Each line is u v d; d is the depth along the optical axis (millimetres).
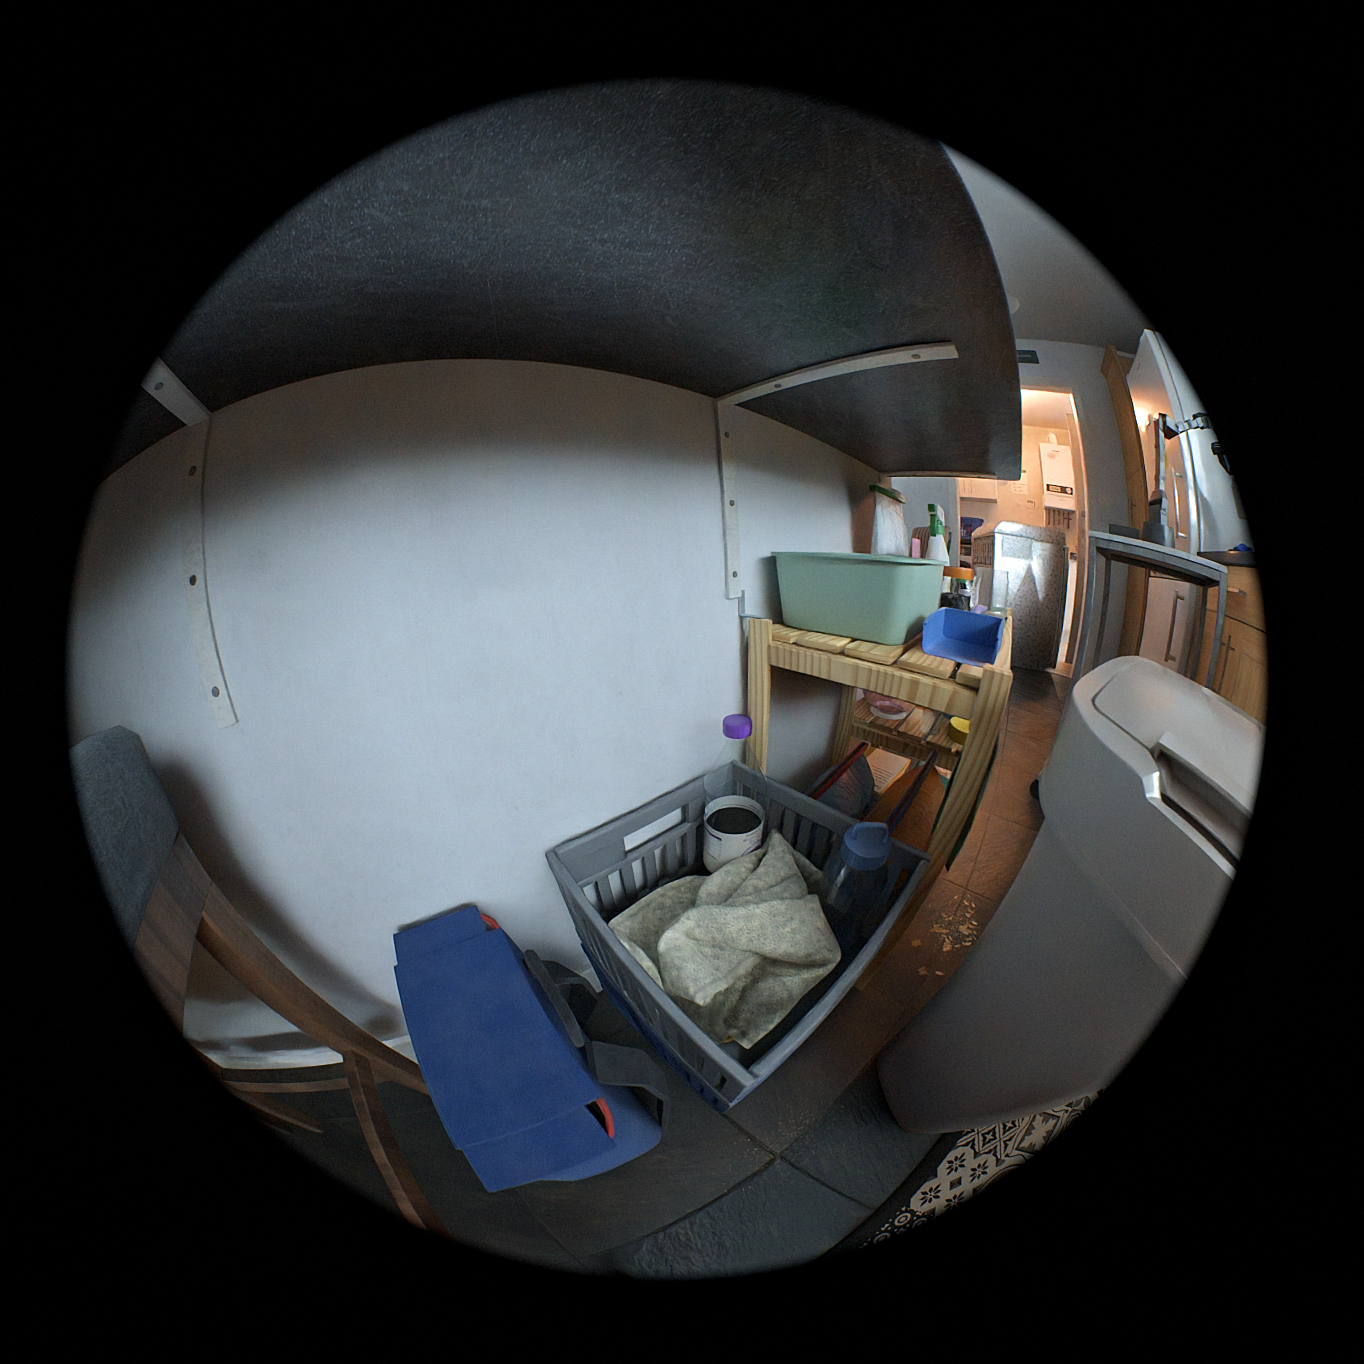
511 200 52
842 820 365
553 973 273
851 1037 334
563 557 313
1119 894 55
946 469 536
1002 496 2658
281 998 87
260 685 165
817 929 275
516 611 299
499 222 65
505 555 280
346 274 51
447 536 245
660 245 107
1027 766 851
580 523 314
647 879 453
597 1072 168
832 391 310
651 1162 176
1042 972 95
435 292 105
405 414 190
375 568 215
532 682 323
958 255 54
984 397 213
